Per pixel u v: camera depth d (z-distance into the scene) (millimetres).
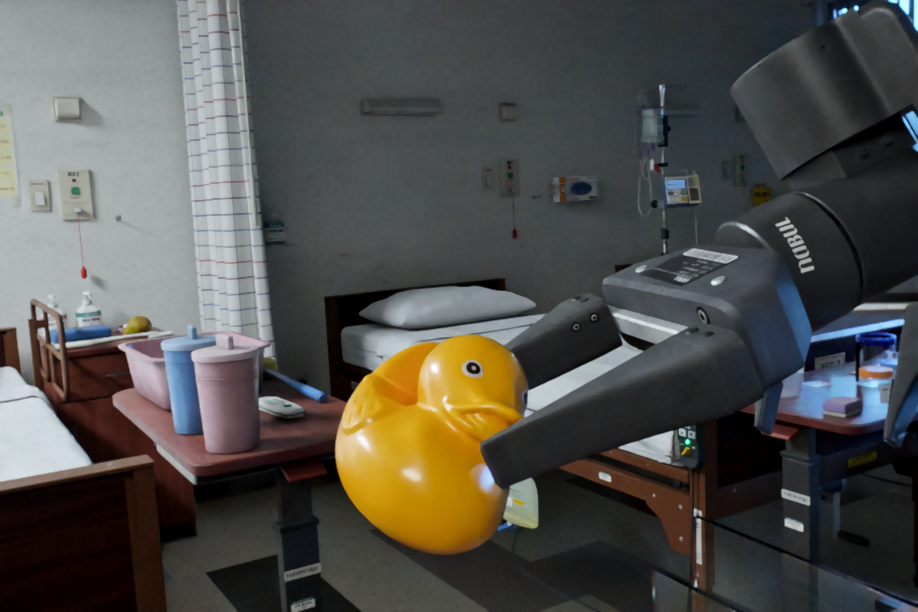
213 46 3156
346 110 3979
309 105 3888
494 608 2664
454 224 4317
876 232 355
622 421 304
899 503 3357
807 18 5531
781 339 311
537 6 4472
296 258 3910
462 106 4290
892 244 357
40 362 3193
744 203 5363
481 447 309
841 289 355
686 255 390
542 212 4585
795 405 1835
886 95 363
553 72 4554
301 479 1532
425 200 4223
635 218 4919
